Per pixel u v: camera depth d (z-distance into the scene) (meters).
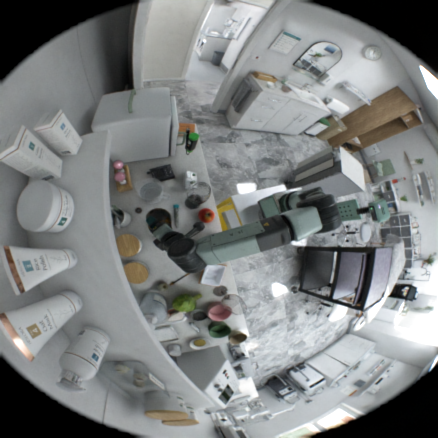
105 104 0.349
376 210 0.407
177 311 0.591
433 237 1.523
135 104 0.383
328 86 1.216
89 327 0.167
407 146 1.714
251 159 1.926
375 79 0.733
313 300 1.939
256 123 1.768
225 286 0.720
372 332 1.573
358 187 1.279
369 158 2.849
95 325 0.179
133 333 0.199
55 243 0.185
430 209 1.579
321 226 0.321
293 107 1.401
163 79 1.728
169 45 0.933
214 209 0.758
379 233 2.804
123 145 0.504
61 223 0.176
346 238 2.295
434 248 1.473
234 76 1.164
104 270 0.209
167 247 0.377
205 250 0.316
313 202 0.322
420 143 1.353
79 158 0.214
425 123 0.956
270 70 1.057
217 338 0.661
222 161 1.806
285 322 1.762
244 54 0.796
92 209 0.217
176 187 0.721
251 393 0.642
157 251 0.660
